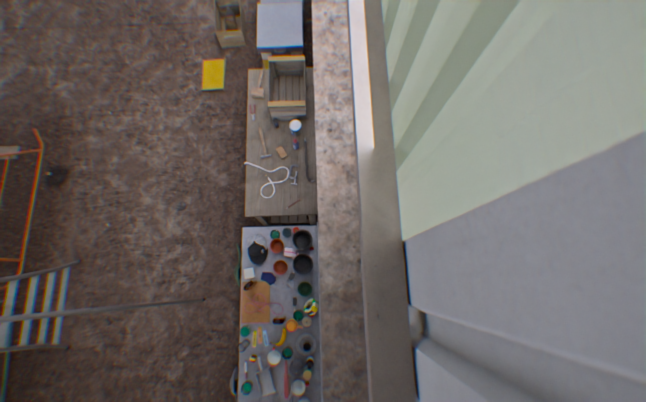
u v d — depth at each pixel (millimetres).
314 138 2999
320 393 2515
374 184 1006
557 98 345
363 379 1077
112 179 3816
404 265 949
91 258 3609
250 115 3060
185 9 4349
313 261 2745
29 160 3882
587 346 315
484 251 506
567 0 327
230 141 3908
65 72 4150
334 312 1126
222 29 4260
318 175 1240
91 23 4315
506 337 510
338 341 1104
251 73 3162
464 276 579
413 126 895
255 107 3078
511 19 493
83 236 3666
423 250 803
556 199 350
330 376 1080
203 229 3668
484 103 494
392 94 1172
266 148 2982
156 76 4122
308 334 2607
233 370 3332
